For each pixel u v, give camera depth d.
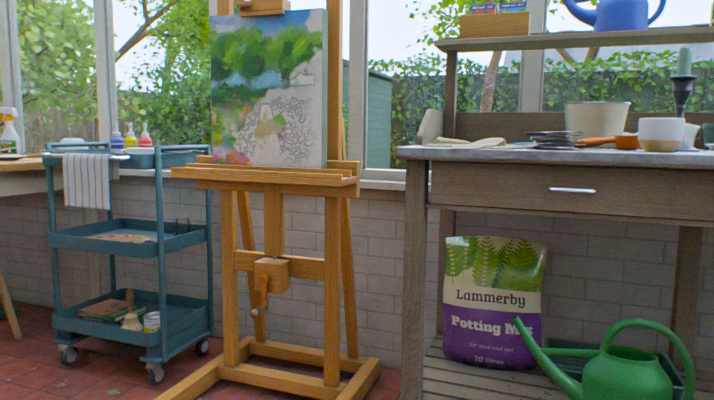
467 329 1.521
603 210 1.122
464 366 1.540
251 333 2.185
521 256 1.511
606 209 1.120
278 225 1.644
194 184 2.202
